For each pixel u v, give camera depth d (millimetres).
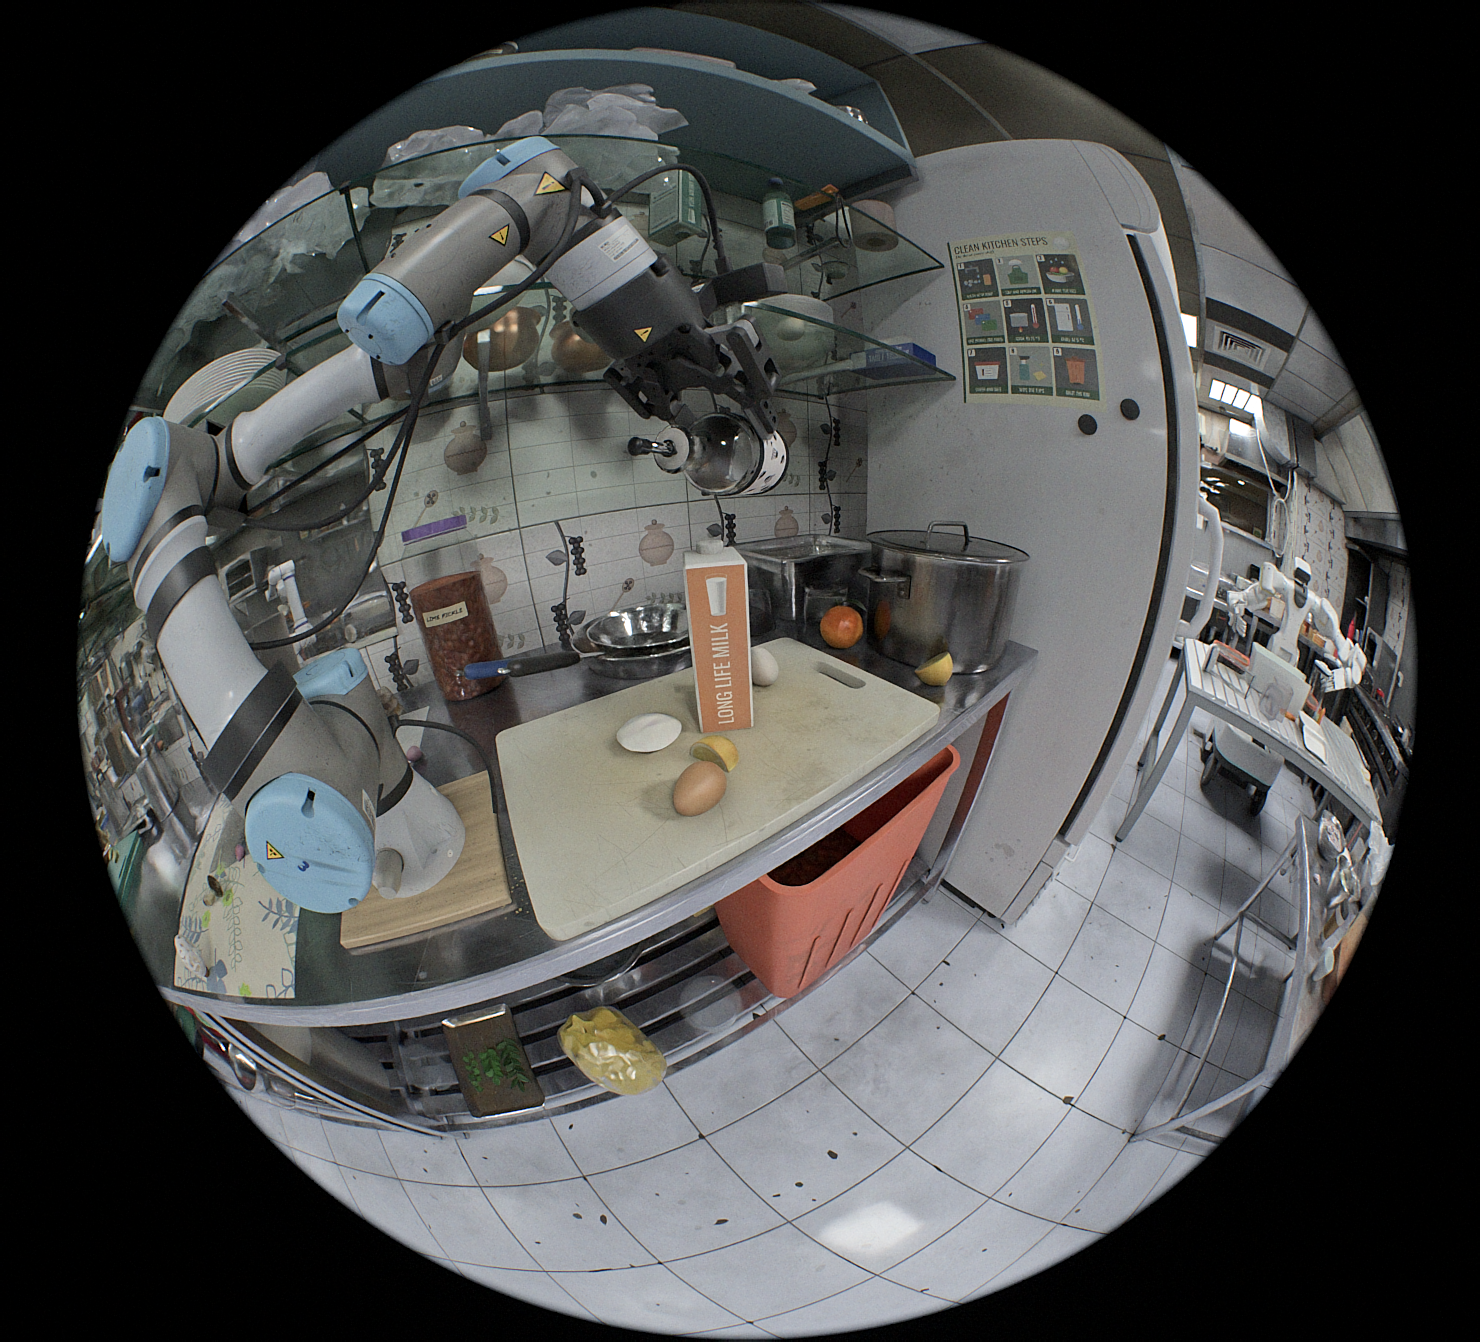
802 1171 377
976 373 600
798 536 1042
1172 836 968
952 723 486
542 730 473
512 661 456
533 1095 446
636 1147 430
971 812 852
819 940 564
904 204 461
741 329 191
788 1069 650
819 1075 627
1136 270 185
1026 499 631
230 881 137
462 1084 399
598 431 708
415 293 80
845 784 390
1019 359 511
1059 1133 244
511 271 235
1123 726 565
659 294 168
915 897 974
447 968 200
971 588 530
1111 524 500
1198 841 875
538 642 800
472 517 630
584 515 763
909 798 731
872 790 410
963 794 851
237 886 141
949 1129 407
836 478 1106
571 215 96
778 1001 830
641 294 163
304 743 122
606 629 750
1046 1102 363
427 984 180
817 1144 447
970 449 690
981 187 294
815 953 598
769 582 835
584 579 813
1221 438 1416
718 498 925
